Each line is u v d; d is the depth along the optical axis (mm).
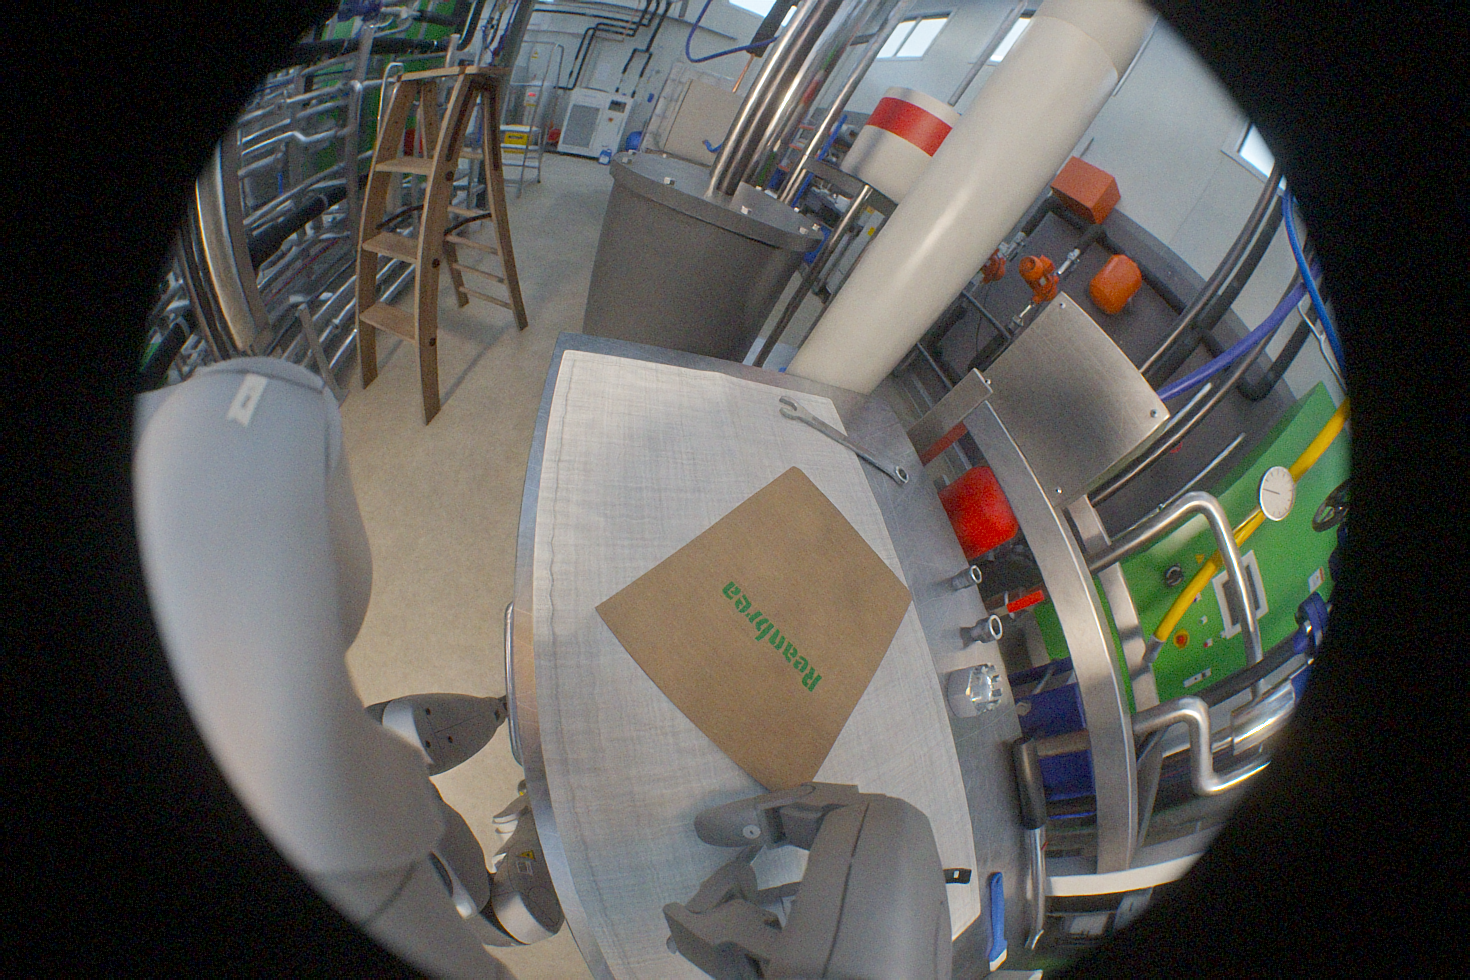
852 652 217
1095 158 1021
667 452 258
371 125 689
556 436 224
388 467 810
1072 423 289
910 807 67
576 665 149
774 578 227
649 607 185
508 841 208
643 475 237
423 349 813
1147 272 917
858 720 187
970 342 2334
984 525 538
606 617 170
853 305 485
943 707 214
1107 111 711
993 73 195
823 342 547
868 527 302
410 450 885
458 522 862
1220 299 493
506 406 1173
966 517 565
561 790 104
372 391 892
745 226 359
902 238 393
